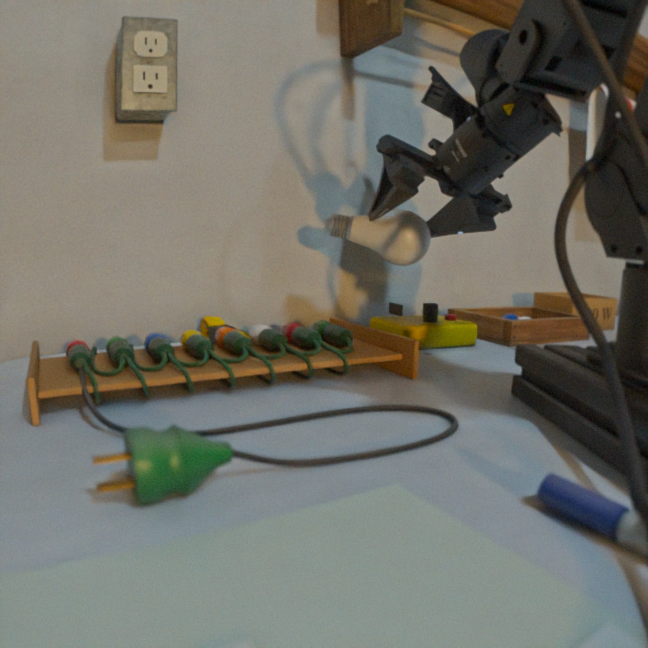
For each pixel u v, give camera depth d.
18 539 0.189
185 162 0.547
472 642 0.132
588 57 0.281
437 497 0.221
